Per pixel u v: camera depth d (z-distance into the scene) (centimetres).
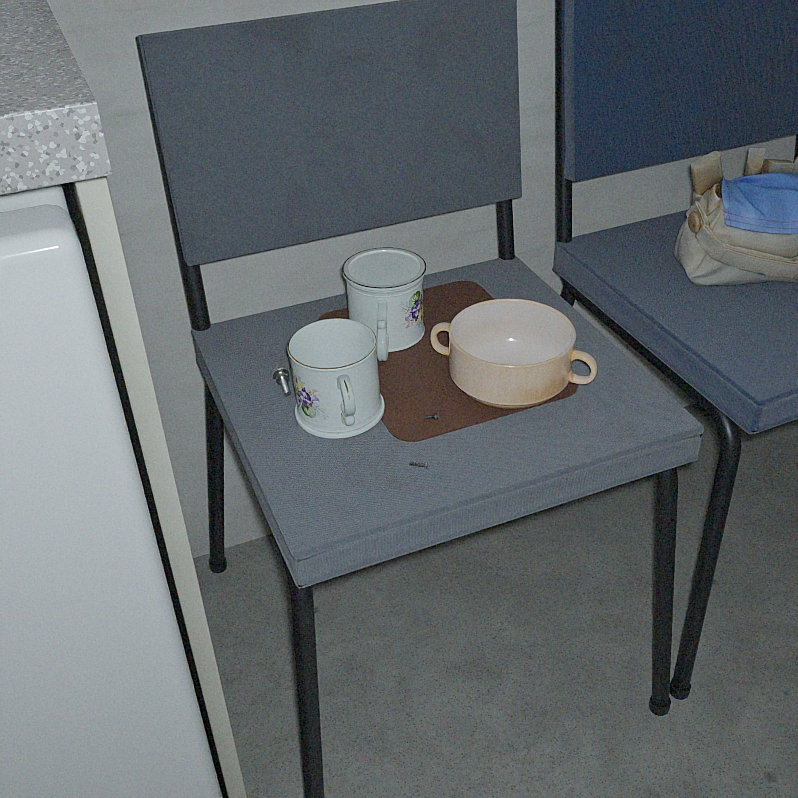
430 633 132.7
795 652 128.7
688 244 114.3
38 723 66.6
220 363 104.9
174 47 94.2
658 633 113.4
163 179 110.4
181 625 84.6
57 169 46.0
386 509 85.4
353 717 122.0
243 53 96.8
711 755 116.6
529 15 117.6
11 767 67.9
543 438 93.0
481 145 111.3
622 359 103.7
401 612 135.9
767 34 121.8
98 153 46.4
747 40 120.9
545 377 92.3
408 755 117.5
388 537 84.4
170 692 70.3
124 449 56.9
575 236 127.6
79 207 54.0
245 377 102.6
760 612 134.4
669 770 115.1
